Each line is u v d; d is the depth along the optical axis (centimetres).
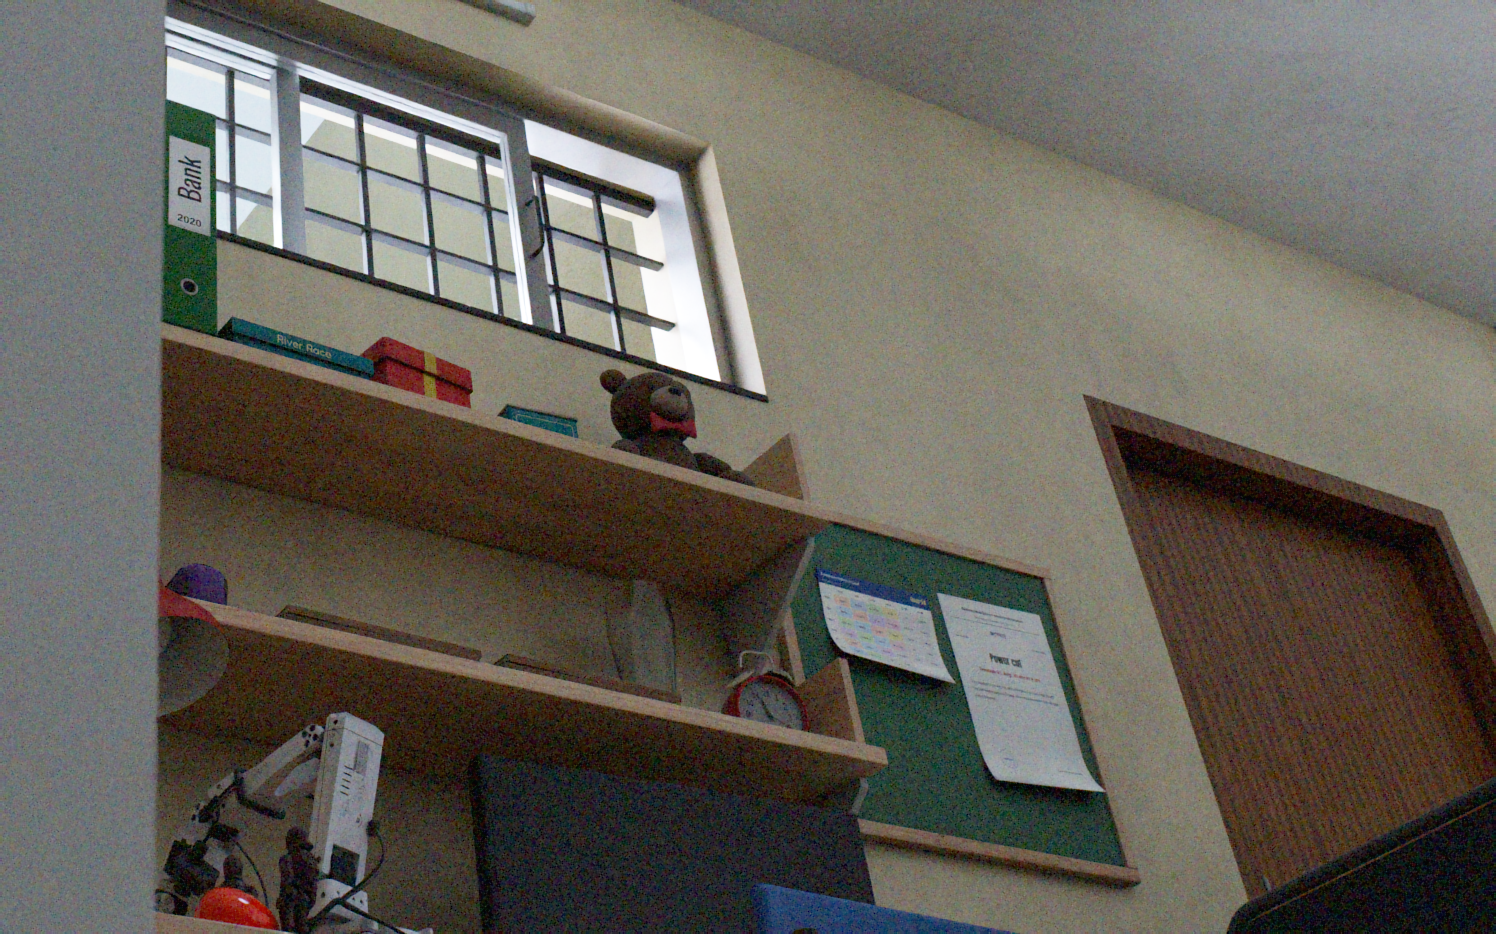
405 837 226.5
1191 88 387.4
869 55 375.8
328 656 210.2
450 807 232.1
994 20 370.6
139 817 33.3
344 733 174.2
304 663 211.0
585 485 250.5
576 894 206.9
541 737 227.0
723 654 269.0
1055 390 347.6
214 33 306.1
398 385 242.7
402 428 239.0
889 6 366.5
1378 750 343.1
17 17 43.6
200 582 207.3
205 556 237.1
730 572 268.5
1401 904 252.5
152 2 46.1
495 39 329.0
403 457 243.6
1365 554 380.4
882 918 156.7
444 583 252.7
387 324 276.1
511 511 254.0
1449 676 369.0
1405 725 351.9
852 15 367.7
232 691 214.9
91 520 36.5
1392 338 424.9
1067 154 399.9
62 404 37.8
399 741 225.8
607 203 348.0
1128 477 356.0
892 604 289.7
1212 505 364.0
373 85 317.0
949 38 373.5
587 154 337.4
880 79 380.8
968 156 381.6
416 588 249.9
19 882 31.6
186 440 238.6
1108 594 319.3
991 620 298.5
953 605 296.3
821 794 243.3
